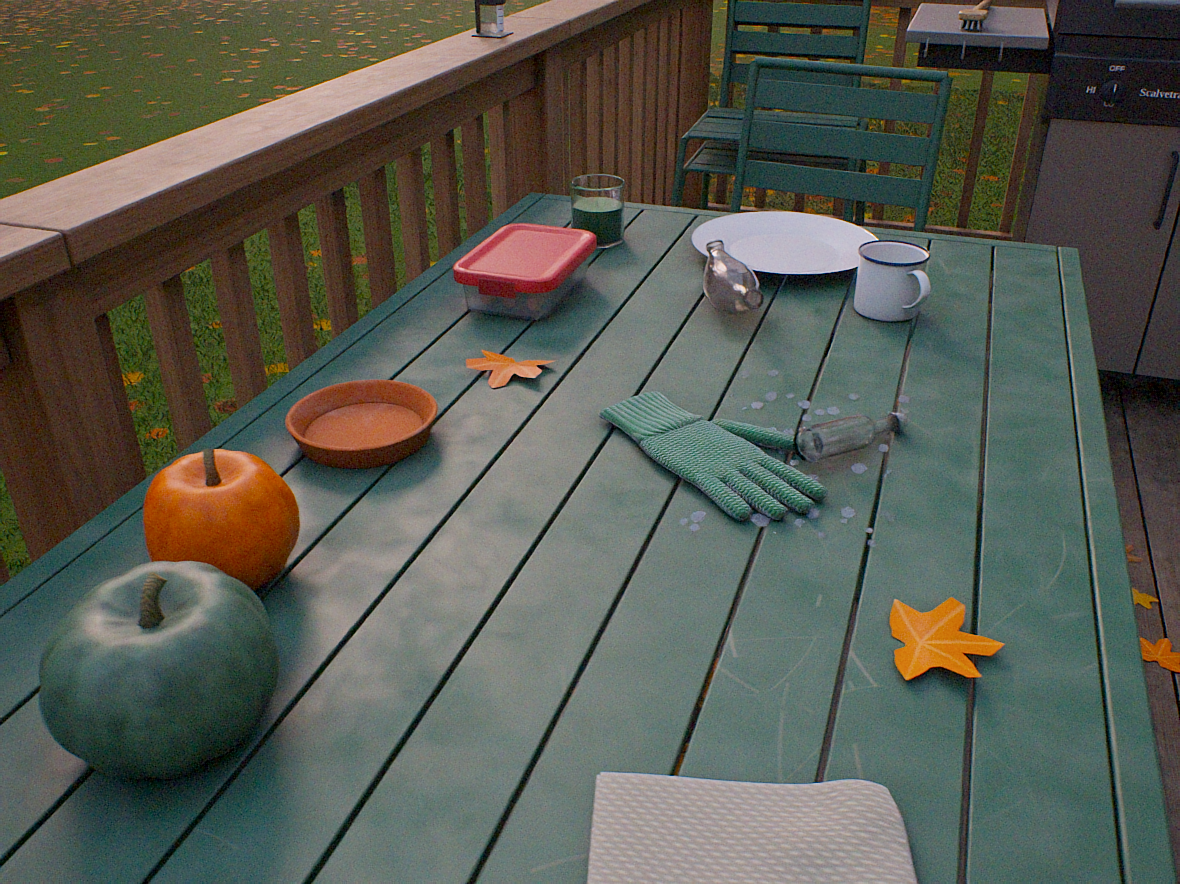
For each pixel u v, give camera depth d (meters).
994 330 1.323
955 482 1.013
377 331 1.319
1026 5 3.080
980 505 1.767
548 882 0.627
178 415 1.387
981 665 0.790
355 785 0.690
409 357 1.254
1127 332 2.573
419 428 1.043
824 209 4.144
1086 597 0.860
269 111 1.440
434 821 0.665
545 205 1.766
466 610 0.846
